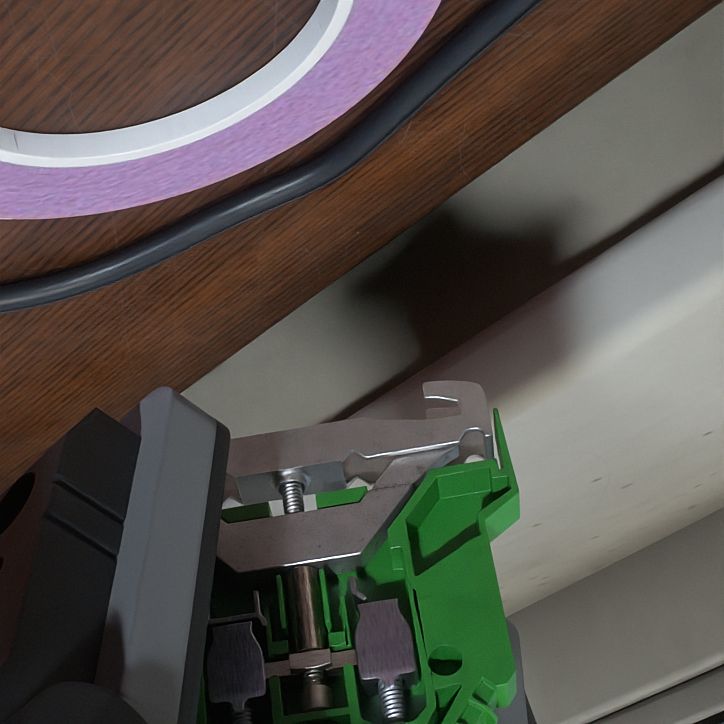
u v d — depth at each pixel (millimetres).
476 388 146
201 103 289
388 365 416
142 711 101
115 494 119
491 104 329
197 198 324
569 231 380
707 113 356
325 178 322
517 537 467
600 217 374
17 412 398
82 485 116
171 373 409
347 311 428
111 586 112
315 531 138
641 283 322
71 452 118
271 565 136
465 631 130
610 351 329
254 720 128
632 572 562
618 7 308
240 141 296
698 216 314
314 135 316
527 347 341
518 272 390
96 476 118
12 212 292
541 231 386
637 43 325
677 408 388
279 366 444
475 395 146
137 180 297
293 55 279
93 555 112
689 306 317
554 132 385
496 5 287
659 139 365
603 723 583
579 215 378
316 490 146
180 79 280
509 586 539
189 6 260
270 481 144
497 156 354
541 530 469
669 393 372
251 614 133
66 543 111
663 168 363
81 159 282
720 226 310
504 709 134
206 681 134
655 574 555
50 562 108
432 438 143
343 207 352
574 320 333
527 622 591
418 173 348
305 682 129
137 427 128
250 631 132
